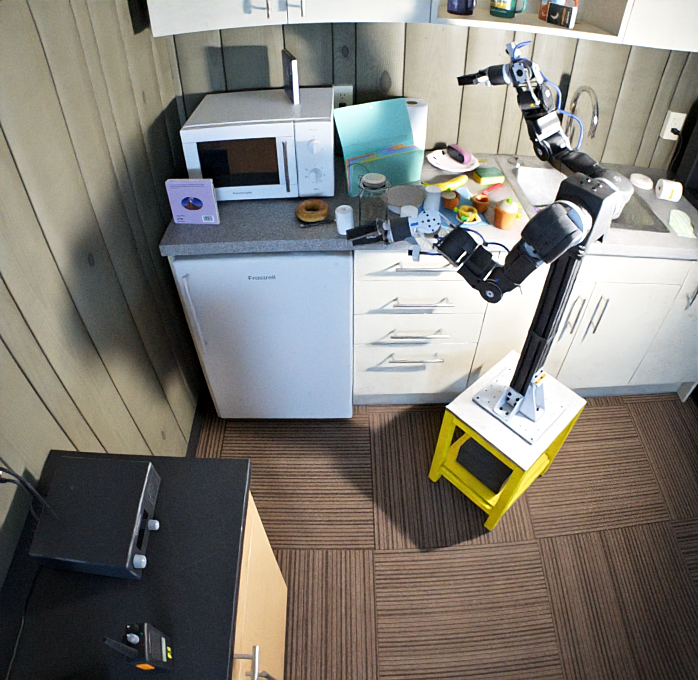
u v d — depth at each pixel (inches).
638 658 51.39
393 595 60.22
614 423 78.30
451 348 69.64
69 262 39.61
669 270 58.79
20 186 31.52
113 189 47.73
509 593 59.42
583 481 70.87
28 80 30.89
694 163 60.68
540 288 61.59
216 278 58.46
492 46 59.67
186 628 26.62
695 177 62.20
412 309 64.32
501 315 65.06
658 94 62.38
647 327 66.62
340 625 57.45
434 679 51.98
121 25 45.03
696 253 54.67
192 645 25.87
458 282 61.05
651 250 54.72
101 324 46.10
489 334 67.65
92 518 28.84
